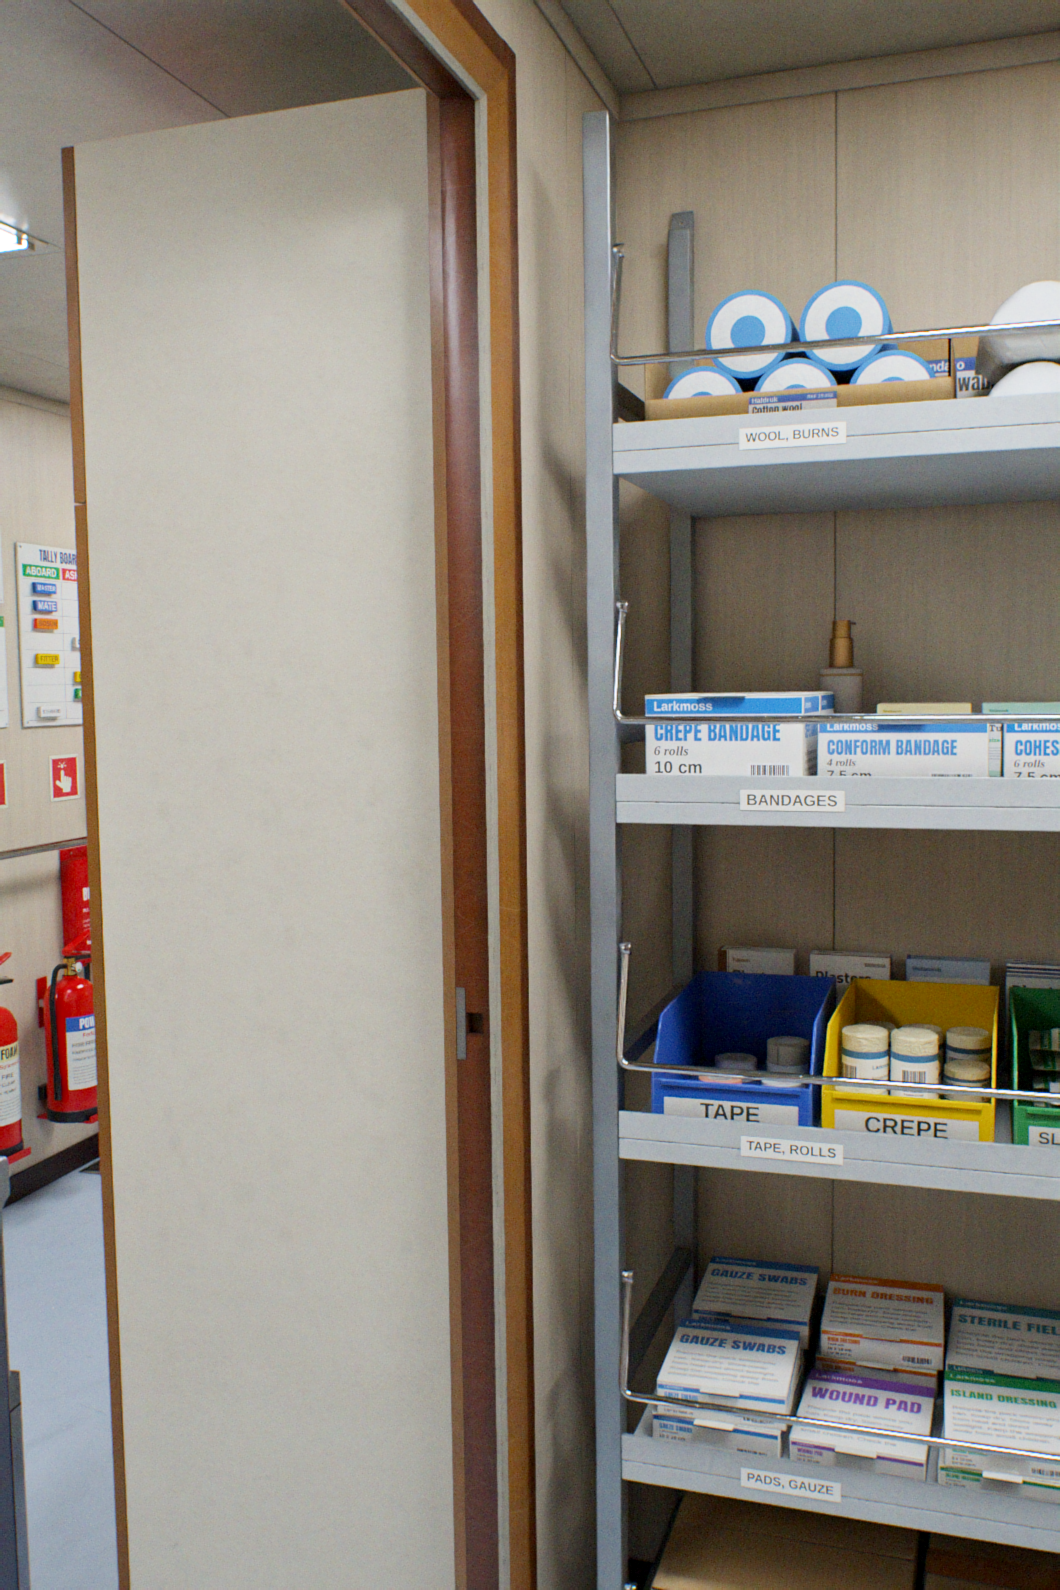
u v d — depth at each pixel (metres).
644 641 1.955
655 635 1.949
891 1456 1.523
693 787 1.493
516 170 1.473
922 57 1.773
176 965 1.708
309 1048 1.658
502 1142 1.505
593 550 1.505
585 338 1.489
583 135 1.472
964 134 1.770
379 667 1.590
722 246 1.877
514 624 1.484
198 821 1.681
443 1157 1.614
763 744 1.505
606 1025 1.544
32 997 3.814
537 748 1.610
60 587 3.894
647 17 1.677
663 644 1.947
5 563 3.688
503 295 1.447
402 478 1.563
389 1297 1.651
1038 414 1.355
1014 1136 1.447
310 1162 1.670
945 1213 1.886
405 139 1.530
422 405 1.548
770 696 1.499
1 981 3.531
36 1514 2.323
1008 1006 1.773
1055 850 1.805
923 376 1.442
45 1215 3.649
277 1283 1.699
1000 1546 1.675
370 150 1.544
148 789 1.700
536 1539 1.597
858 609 1.859
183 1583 1.779
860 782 1.437
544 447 1.622
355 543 1.587
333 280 1.570
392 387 1.558
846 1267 1.935
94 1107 3.805
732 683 1.920
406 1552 1.672
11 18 1.654
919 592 1.833
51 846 3.773
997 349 1.423
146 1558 1.794
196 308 1.627
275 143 1.579
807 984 1.802
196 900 1.691
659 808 1.507
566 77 1.687
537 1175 1.630
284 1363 1.705
